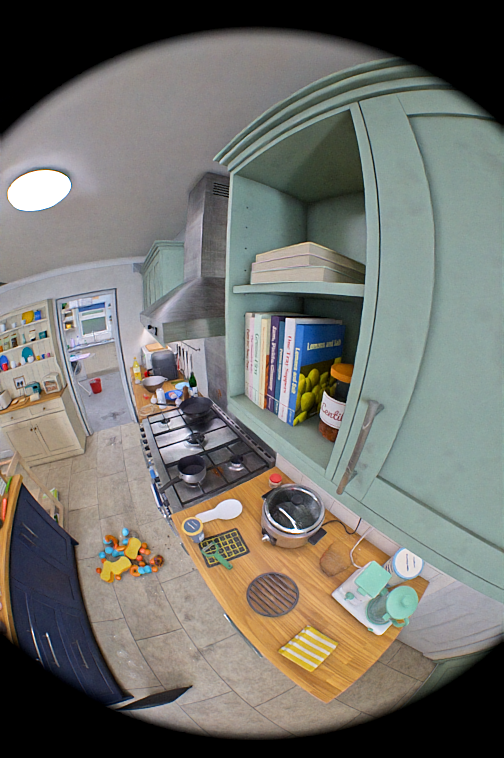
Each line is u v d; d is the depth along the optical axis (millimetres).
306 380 448
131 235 1236
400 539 217
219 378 1434
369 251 196
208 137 336
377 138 97
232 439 1275
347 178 311
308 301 647
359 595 322
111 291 1996
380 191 146
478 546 97
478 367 129
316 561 555
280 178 367
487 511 106
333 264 321
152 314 733
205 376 1651
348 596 340
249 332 539
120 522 1309
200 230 710
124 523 1312
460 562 113
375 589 305
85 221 716
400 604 228
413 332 184
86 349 4029
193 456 973
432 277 145
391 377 220
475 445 136
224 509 785
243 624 329
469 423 144
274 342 468
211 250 765
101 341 4560
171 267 1214
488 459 119
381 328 217
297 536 562
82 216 641
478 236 83
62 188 283
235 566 545
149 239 1449
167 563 1071
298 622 330
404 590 267
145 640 412
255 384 557
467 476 142
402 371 206
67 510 1196
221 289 743
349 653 175
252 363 551
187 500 793
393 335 206
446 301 145
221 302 664
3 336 1124
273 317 451
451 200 86
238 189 379
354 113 84
